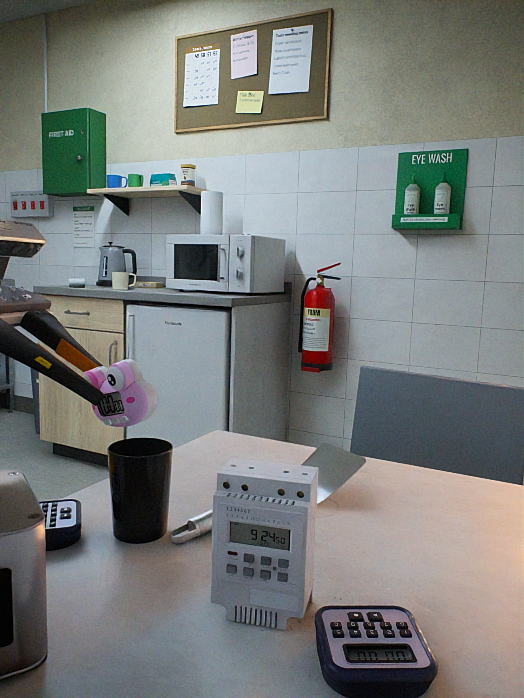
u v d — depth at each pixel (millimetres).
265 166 2874
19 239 516
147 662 412
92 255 3458
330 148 2710
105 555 561
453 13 2404
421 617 477
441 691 393
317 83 2694
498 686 400
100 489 724
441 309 2556
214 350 2438
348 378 2792
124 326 2663
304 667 412
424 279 2576
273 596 451
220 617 468
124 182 3289
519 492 760
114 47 3219
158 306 2559
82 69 3340
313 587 516
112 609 474
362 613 443
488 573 551
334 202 2730
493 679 406
